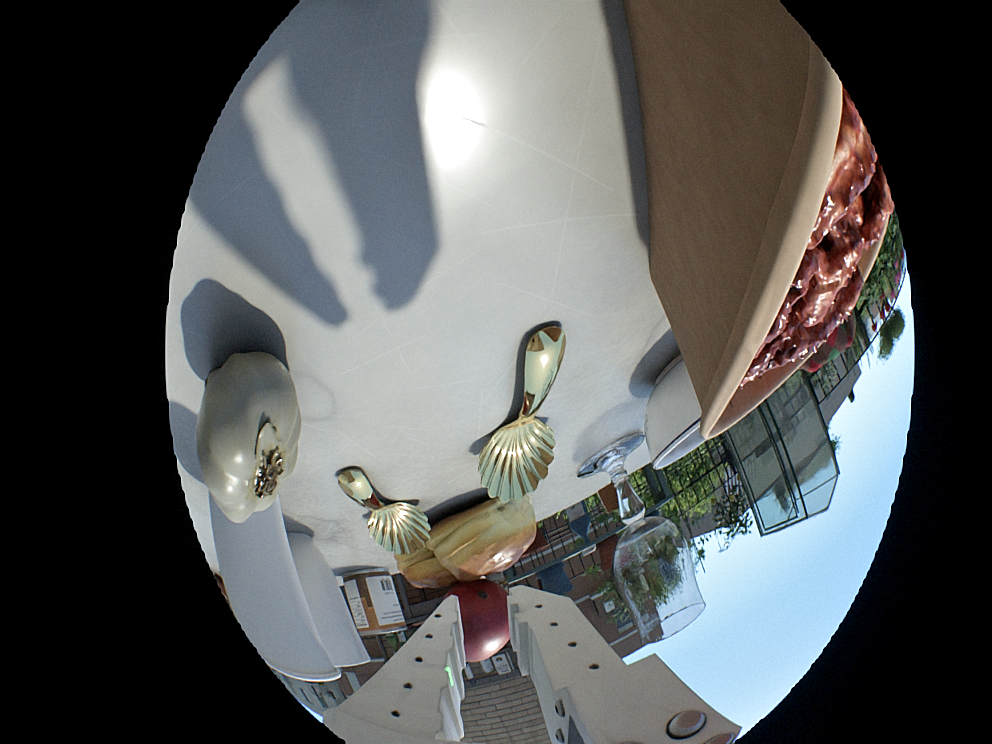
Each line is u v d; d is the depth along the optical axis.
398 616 0.366
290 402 0.076
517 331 0.130
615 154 0.087
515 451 0.204
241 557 0.084
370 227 0.074
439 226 0.083
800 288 0.068
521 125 0.072
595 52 0.062
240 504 0.059
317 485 0.156
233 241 0.052
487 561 0.255
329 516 0.195
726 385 0.075
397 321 0.101
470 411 0.161
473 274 0.101
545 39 0.057
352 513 0.204
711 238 0.066
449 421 0.160
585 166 0.087
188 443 0.076
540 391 0.148
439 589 2.785
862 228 0.065
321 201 0.062
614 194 0.098
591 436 0.269
